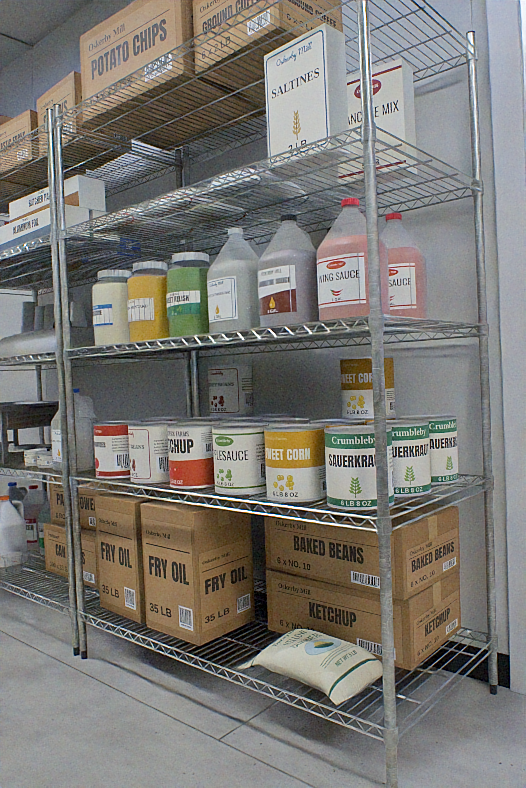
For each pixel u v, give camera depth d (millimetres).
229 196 1771
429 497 1950
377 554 1630
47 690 1913
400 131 1615
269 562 1899
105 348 1946
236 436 1657
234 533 1914
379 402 1314
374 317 1307
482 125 1784
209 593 1830
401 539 1580
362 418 1807
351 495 1415
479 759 1479
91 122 2137
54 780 1466
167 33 1853
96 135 2245
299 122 1494
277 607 1870
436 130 1877
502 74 1724
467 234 1830
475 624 1869
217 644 2206
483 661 1852
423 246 1924
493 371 1799
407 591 1593
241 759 1525
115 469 2036
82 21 3053
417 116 1915
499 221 1751
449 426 1689
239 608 1924
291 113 1511
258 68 1812
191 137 2299
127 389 2941
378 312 1310
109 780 1460
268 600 1893
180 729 1670
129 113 2071
